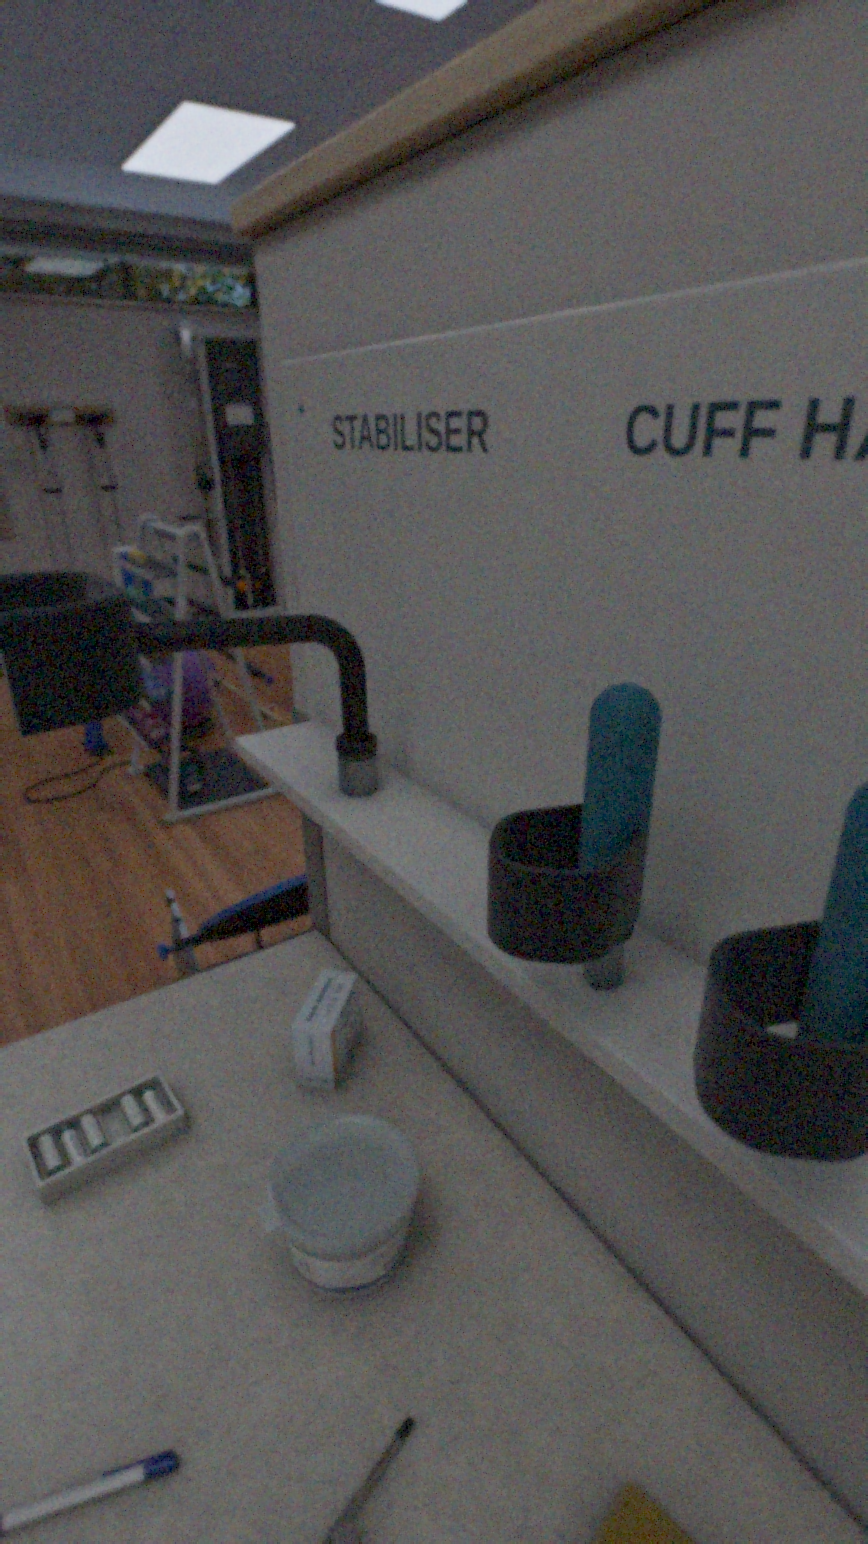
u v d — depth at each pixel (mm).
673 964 447
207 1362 548
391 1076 788
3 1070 802
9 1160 703
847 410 310
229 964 956
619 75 379
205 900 2710
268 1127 732
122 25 2916
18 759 3904
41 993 2272
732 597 374
